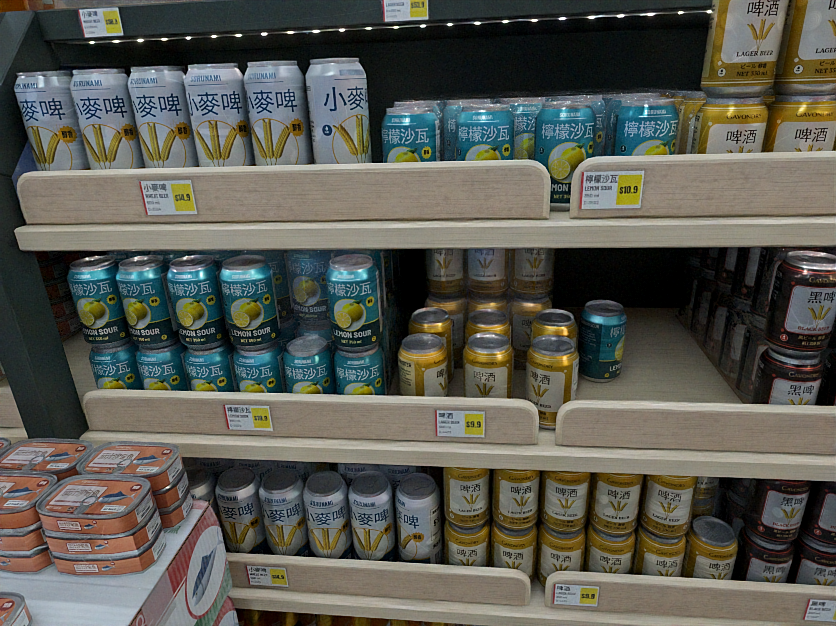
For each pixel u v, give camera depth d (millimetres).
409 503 811
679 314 1047
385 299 799
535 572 885
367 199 622
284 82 610
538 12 642
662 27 907
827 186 567
